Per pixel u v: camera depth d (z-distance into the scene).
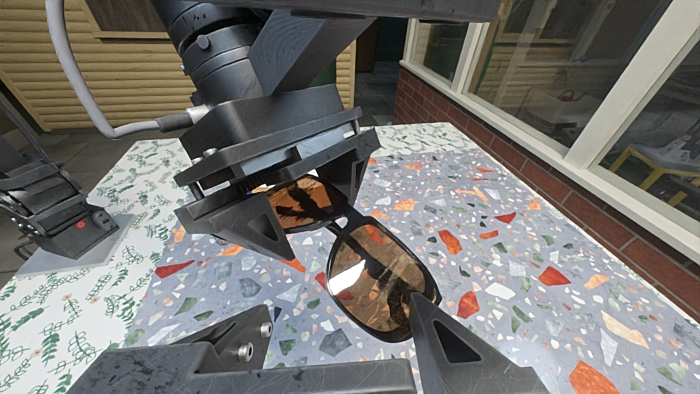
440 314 0.104
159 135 2.800
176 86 2.647
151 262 0.523
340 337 0.425
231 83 0.120
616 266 0.563
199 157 0.133
